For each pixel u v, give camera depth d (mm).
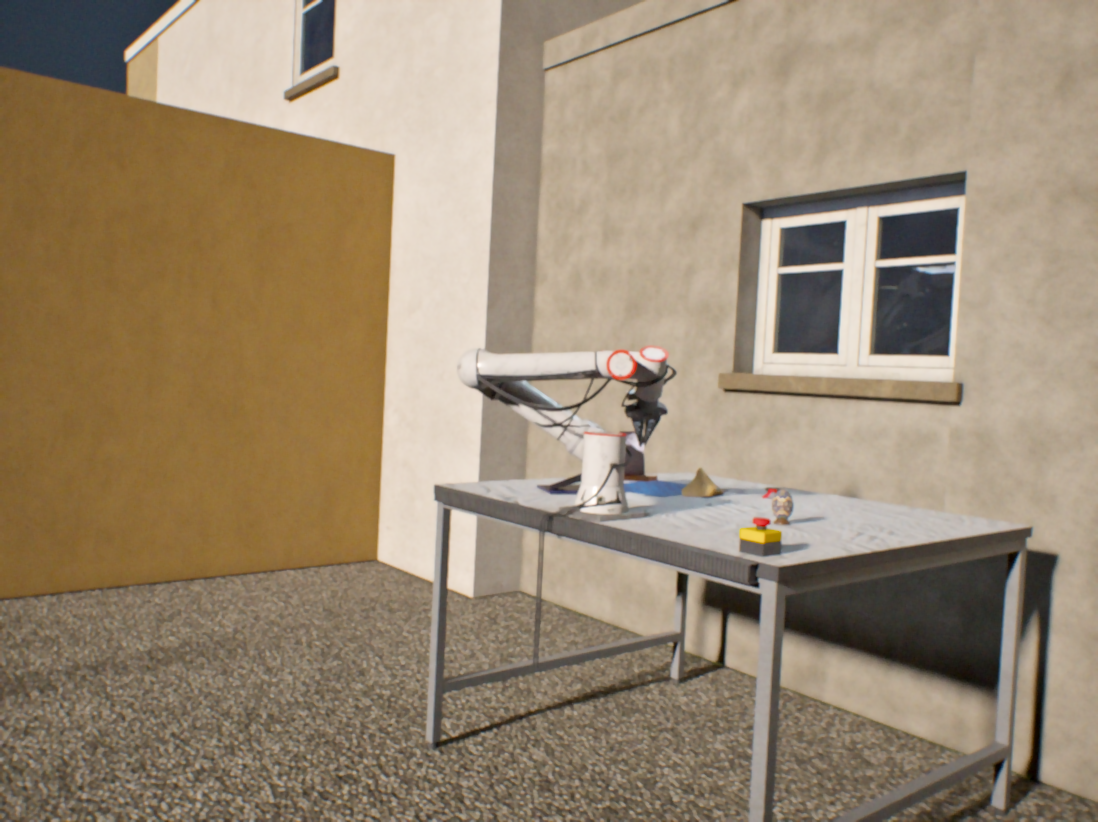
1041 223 2992
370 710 3292
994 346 3103
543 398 2585
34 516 4559
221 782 2682
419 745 3010
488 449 4971
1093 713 2847
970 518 2804
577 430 2574
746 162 3950
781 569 1922
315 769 2796
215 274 5052
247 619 4360
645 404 2617
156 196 4833
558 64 4962
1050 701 2946
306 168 5350
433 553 5283
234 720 3143
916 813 2710
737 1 4005
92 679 3469
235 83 7963
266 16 7426
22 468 4513
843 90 3580
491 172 4889
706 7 4119
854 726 3377
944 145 3254
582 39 4791
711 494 2979
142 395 4847
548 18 5057
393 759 2894
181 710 3209
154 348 4871
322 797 2620
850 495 3524
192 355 4999
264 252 5220
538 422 2586
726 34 4051
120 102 4696
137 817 2459
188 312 4972
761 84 3894
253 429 5240
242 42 7845
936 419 3259
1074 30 2925
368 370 5684
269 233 5232
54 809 2481
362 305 5631
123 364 4778
